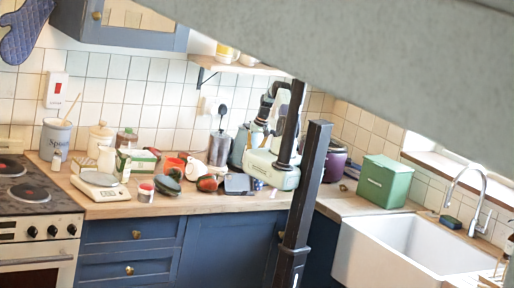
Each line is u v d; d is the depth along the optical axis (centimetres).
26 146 367.6
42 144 360.2
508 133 39.5
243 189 380.9
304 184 340.0
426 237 408.1
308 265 406.1
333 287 393.2
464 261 391.3
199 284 375.3
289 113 328.5
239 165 408.1
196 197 362.6
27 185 329.3
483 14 40.7
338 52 48.0
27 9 341.3
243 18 54.5
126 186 355.5
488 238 397.3
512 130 39.4
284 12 51.5
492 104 40.2
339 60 47.9
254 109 441.3
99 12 333.6
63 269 323.4
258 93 439.2
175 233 358.2
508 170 39.5
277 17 52.0
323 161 342.7
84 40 336.3
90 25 335.9
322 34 49.0
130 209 334.5
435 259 403.8
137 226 344.9
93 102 381.8
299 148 428.8
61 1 348.6
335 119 474.1
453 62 41.9
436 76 42.7
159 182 352.5
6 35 340.2
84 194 336.0
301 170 340.5
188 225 360.2
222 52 398.5
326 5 48.7
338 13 48.0
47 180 341.6
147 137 404.9
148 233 349.4
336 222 392.2
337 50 48.0
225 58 399.3
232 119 433.9
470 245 390.4
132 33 348.6
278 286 349.3
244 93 433.6
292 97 327.2
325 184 423.7
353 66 47.1
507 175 39.7
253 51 53.7
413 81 43.8
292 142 330.9
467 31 41.3
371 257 368.7
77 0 338.2
